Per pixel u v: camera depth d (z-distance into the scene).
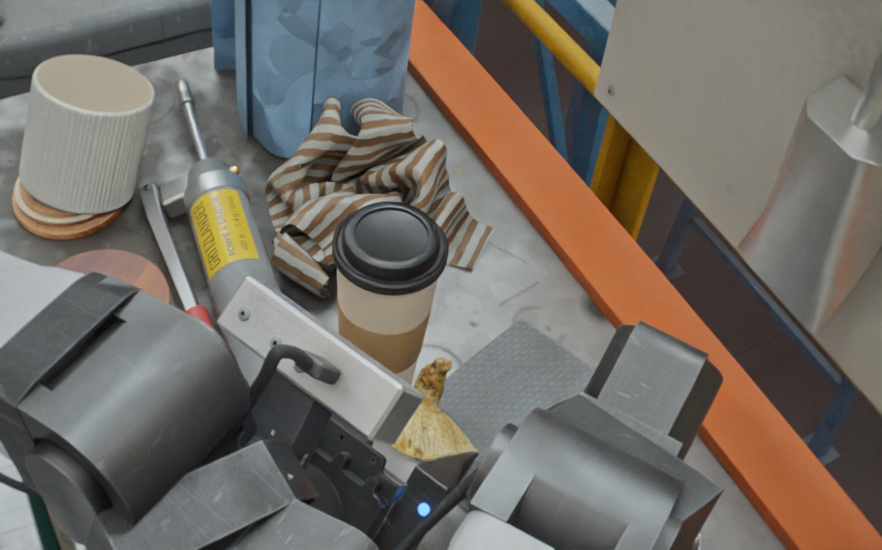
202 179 0.940
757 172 0.803
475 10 1.223
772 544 0.809
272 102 1.004
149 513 0.364
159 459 0.360
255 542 0.378
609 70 0.938
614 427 0.449
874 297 0.728
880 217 0.679
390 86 1.031
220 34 1.100
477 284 0.964
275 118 1.015
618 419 0.454
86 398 0.355
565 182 1.045
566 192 1.036
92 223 0.955
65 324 0.379
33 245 0.941
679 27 0.835
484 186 1.053
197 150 1.001
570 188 1.040
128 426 0.354
